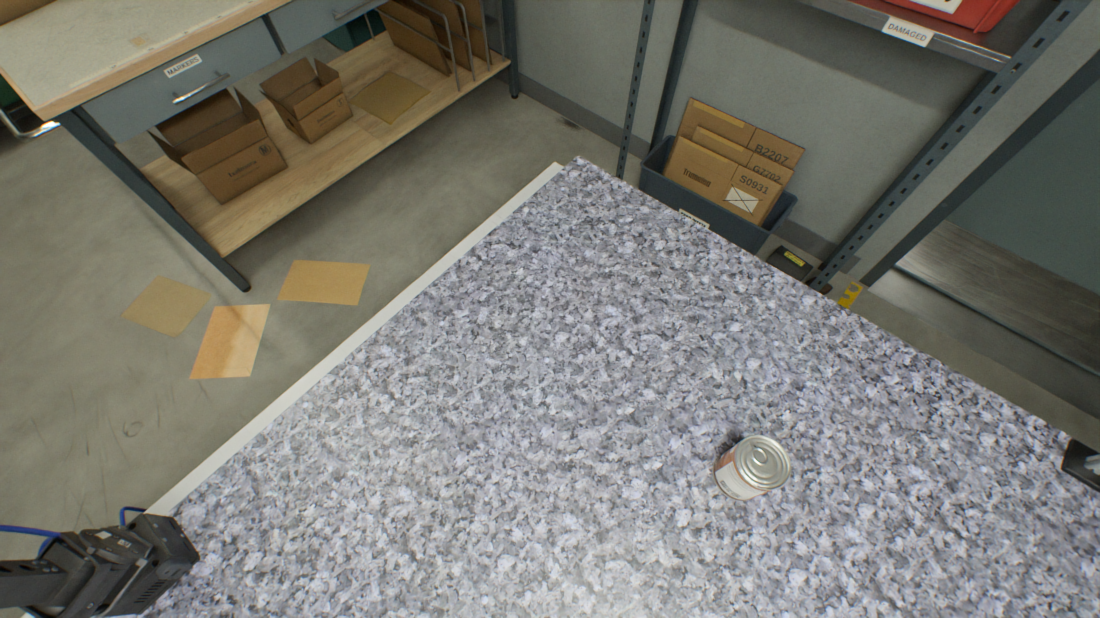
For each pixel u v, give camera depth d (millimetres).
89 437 1645
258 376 1744
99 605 605
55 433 1656
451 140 2360
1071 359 1668
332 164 1987
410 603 675
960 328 1759
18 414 1695
